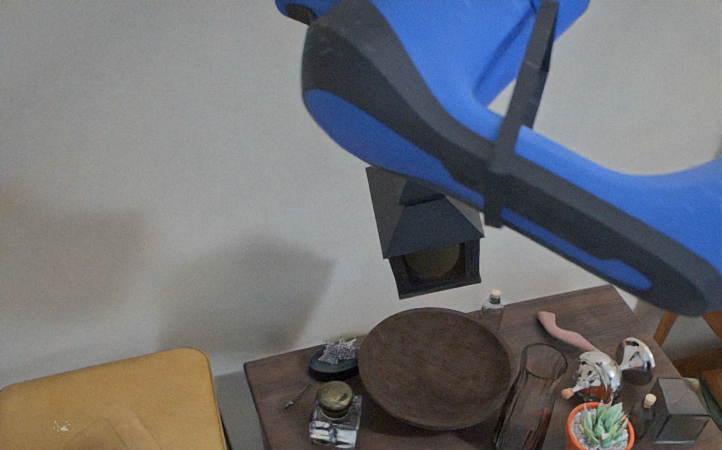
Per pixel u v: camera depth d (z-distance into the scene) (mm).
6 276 958
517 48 336
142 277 1062
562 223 319
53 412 980
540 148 311
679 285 310
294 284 1195
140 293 1086
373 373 1117
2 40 695
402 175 375
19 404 987
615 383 1094
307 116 944
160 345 1192
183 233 1027
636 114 1137
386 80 310
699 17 1002
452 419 1092
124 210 955
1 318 1012
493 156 313
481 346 1169
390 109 318
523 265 1362
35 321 1044
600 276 349
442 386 1157
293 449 1082
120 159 888
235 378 1331
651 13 973
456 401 1138
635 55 1032
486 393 1128
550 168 311
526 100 313
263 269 1143
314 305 1253
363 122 331
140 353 1188
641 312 1639
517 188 317
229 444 1321
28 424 965
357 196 1091
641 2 952
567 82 1039
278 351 1315
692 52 1058
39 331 1063
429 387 1154
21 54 718
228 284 1141
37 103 776
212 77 844
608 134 1156
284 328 1272
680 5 974
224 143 931
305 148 986
